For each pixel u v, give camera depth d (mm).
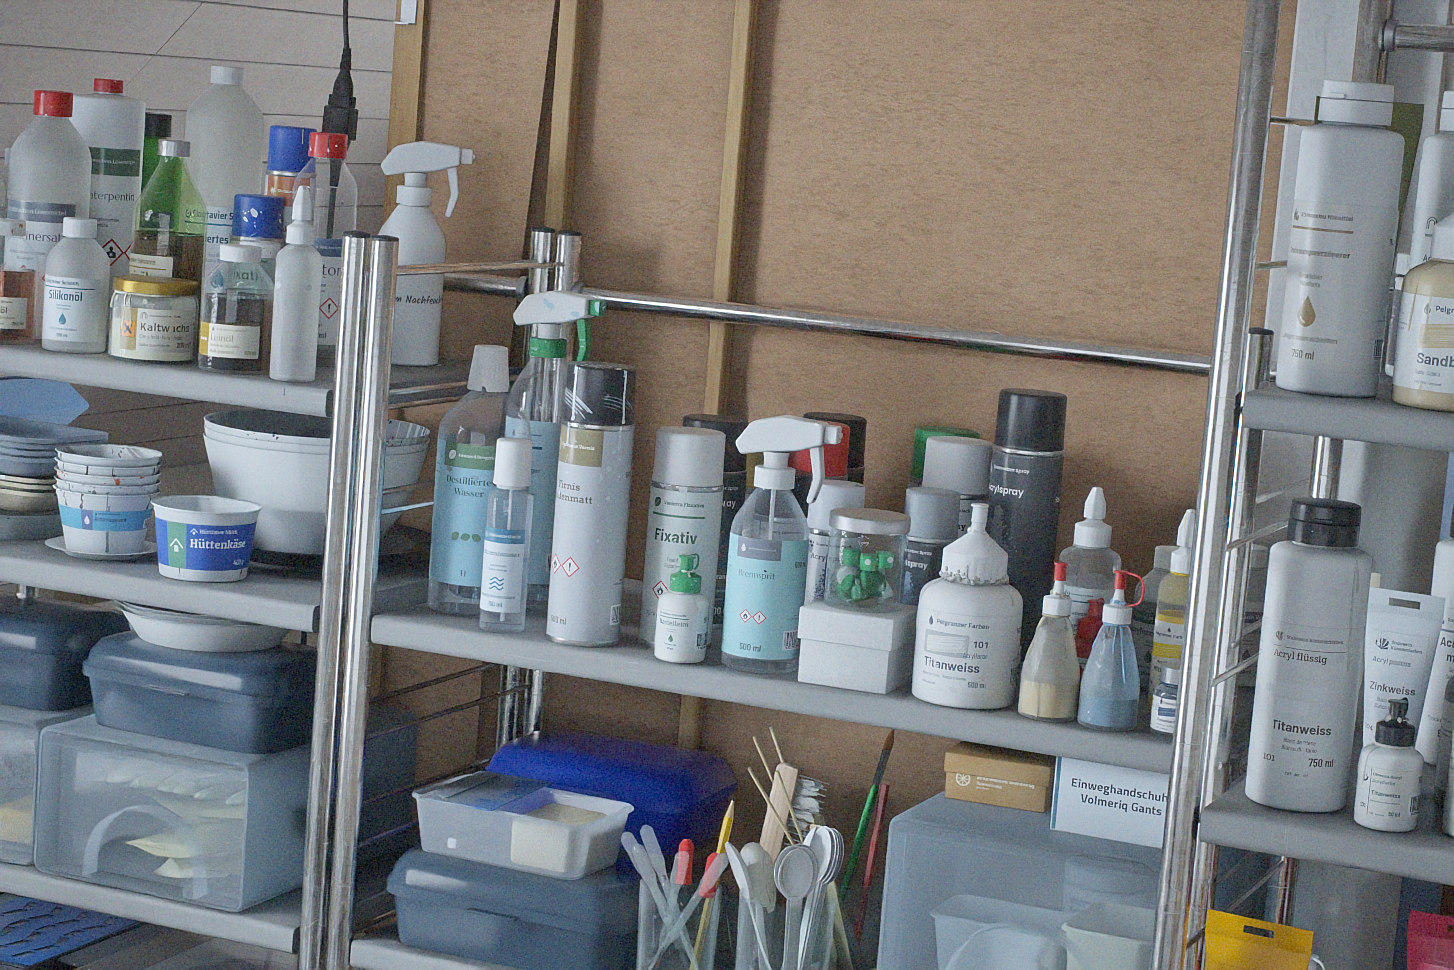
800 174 3037
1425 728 2427
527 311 2879
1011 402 2740
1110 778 2547
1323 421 2146
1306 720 2208
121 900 2899
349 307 2737
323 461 2944
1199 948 2475
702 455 2690
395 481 2997
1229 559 2434
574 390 2674
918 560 2702
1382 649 2292
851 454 2915
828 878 2688
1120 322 2920
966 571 2550
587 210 3135
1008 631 2551
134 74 4484
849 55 3005
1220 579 2190
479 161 3160
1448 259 2142
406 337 3022
